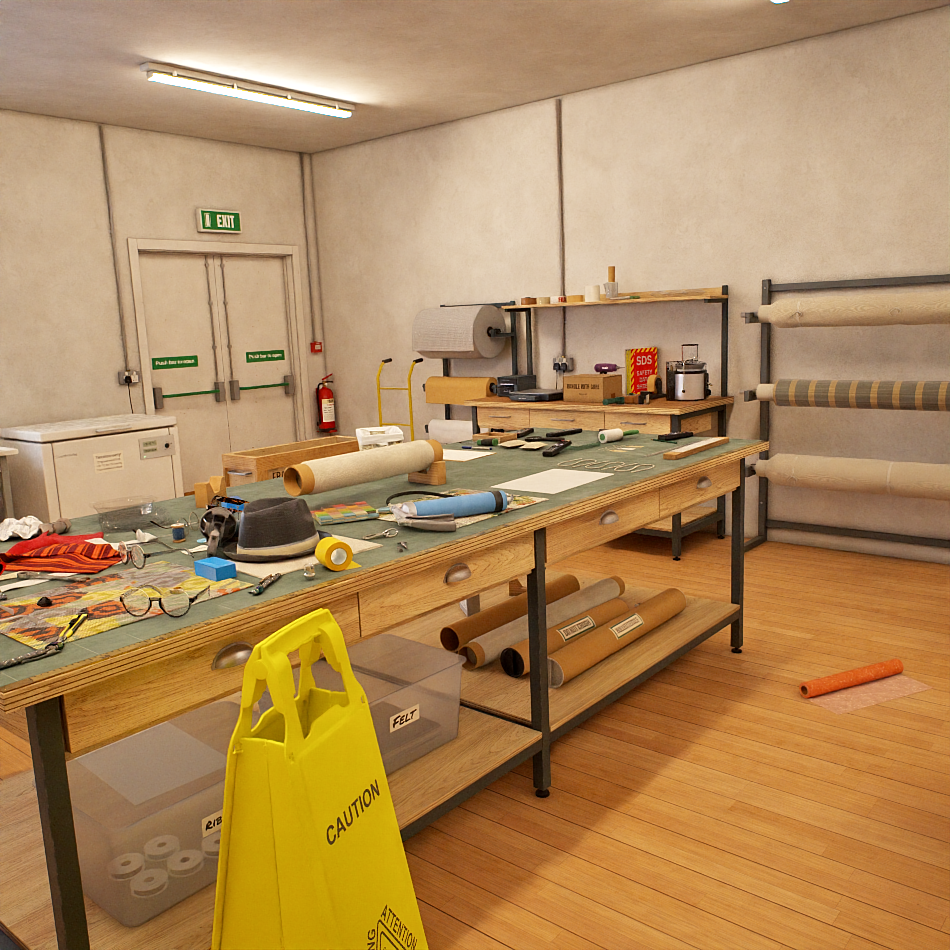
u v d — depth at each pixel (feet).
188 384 23.032
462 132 21.488
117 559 6.932
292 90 18.233
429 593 7.218
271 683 4.448
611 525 9.340
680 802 8.607
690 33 15.557
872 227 15.927
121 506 19.188
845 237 16.248
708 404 17.173
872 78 15.542
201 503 8.897
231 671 5.790
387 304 24.047
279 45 15.289
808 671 11.568
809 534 17.566
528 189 20.527
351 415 25.700
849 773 9.012
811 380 16.248
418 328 21.494
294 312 25.082
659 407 16.527
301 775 4.466
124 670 4.960
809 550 17.287
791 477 16.559
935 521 16.035
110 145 20.620
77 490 18.414
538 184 20.330
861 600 14.251
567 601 11.578
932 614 13.483
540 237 20.526
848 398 15.709
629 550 17.825
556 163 19.934
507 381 19.976
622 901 7.193
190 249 22.358
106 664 4.875
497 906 7.195
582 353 20.295
